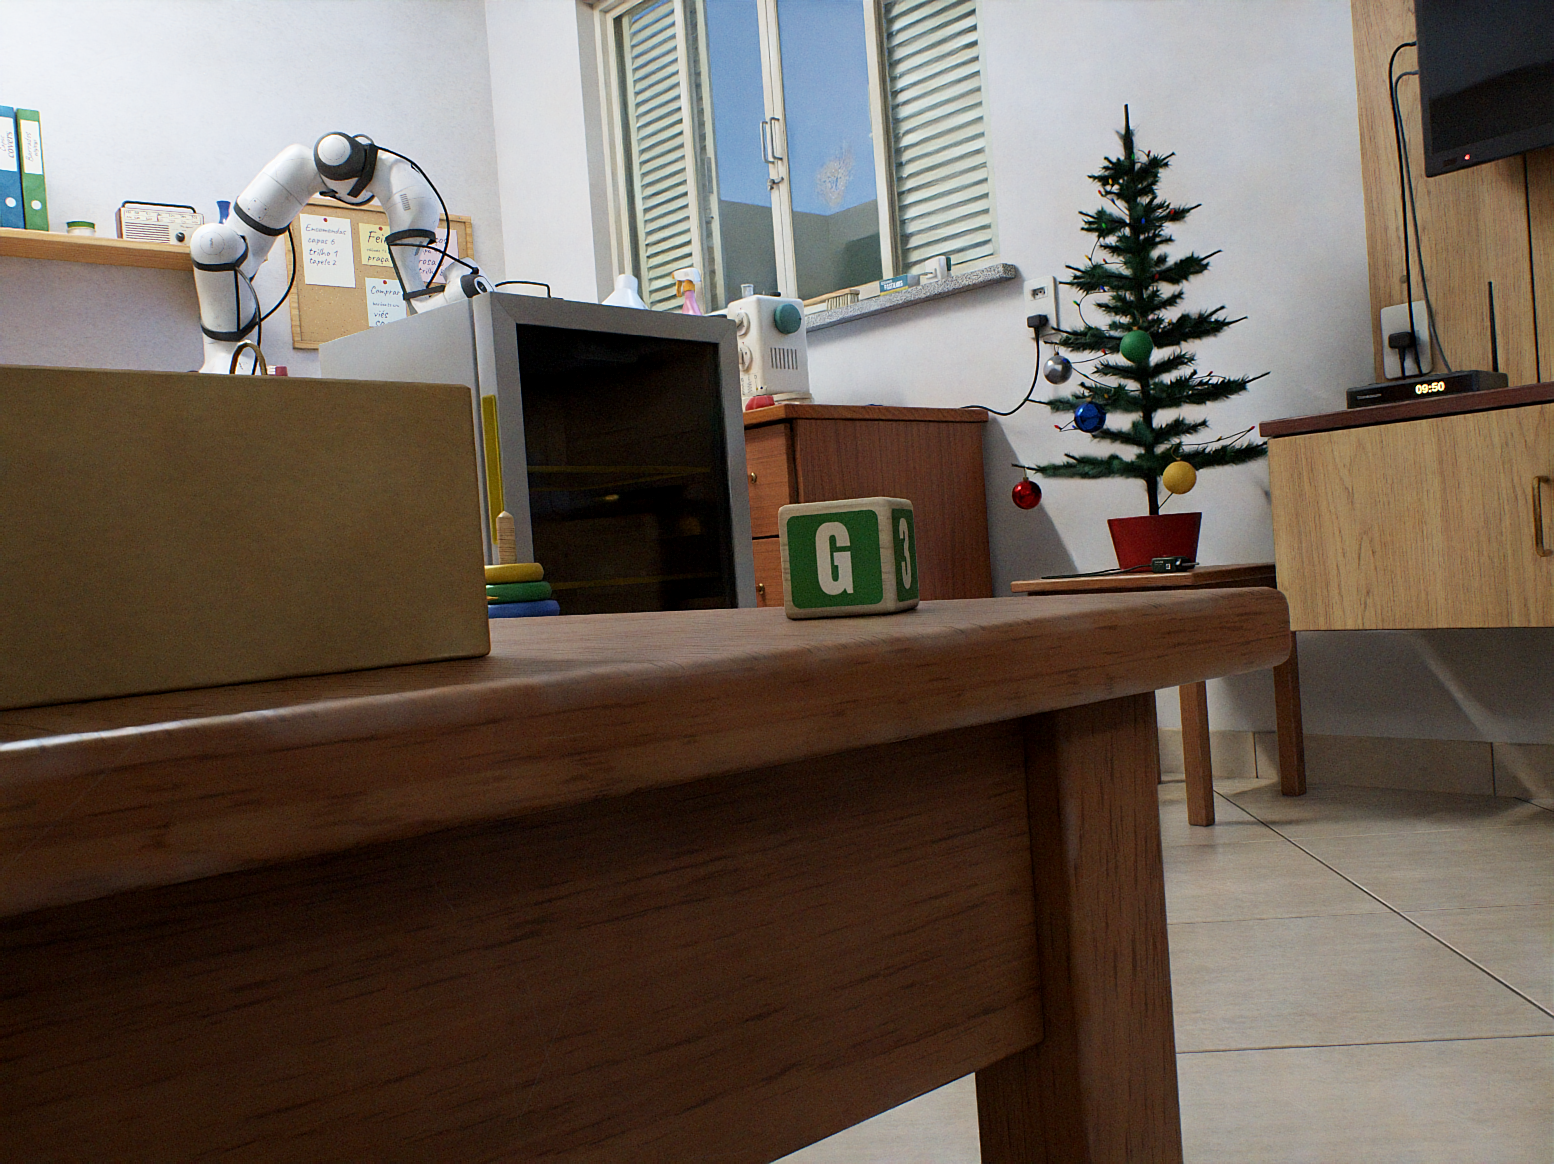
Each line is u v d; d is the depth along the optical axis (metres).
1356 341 2.389
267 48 3.973
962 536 2.934
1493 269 2.181
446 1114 0.276
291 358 3.987
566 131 4.145
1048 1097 0.400
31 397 0.268
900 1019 0.360
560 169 4.182
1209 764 2.193
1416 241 2.205
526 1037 0.288
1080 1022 0.390
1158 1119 0.409
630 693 0.255
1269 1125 1.068
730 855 0.325
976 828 0.382
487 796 0.235
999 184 2.944
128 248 3.521
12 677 0.264
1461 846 1.927
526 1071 0.288
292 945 0.257
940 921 0.371
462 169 4.368
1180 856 1.991
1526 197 2.141
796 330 3.072
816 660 0.287
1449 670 2.309
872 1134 1.106
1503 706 2.248
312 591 0.306
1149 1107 0.406
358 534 0.315
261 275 3.938
